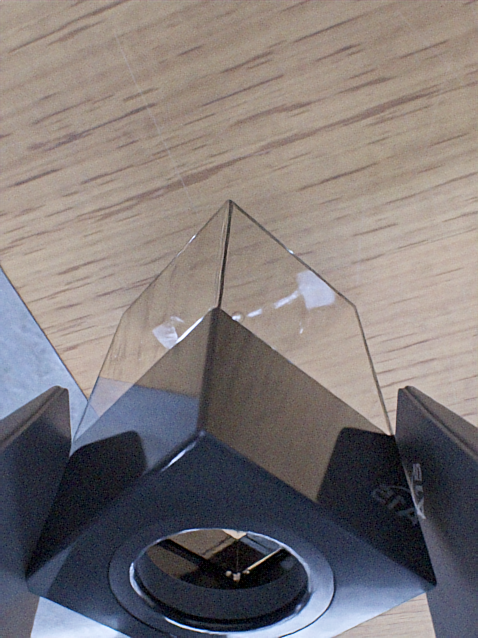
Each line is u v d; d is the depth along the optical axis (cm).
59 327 14.8
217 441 6.3
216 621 8.7
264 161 12.1
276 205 12.6
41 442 8.5
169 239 13.2
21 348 15.2
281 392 8.1
